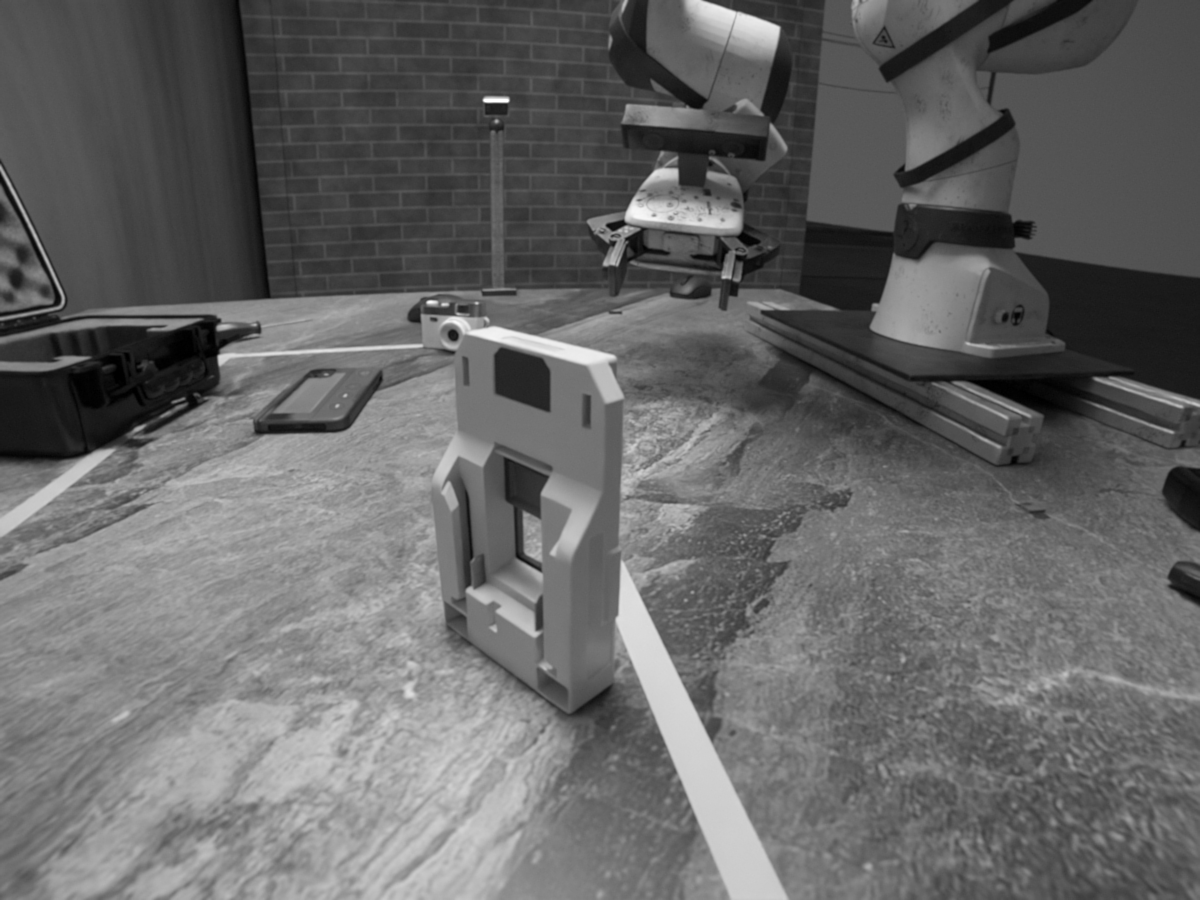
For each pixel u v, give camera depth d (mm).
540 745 219
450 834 183
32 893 160
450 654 262
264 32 2074
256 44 2081
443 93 2302
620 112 2484
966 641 273
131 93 1434
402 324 877
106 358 445
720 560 338
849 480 435
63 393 412
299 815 185
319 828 181
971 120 558
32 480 393
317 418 488
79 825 176
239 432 487
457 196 2458
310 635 267
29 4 1106
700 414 554
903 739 221
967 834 183
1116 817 188
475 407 246
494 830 185
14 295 543
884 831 186
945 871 172
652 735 225
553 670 235
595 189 2577
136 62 1463
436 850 178
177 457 437
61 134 1160
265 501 381
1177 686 243
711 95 598
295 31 2097
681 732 226
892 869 173
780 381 659
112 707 219
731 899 166
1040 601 301
